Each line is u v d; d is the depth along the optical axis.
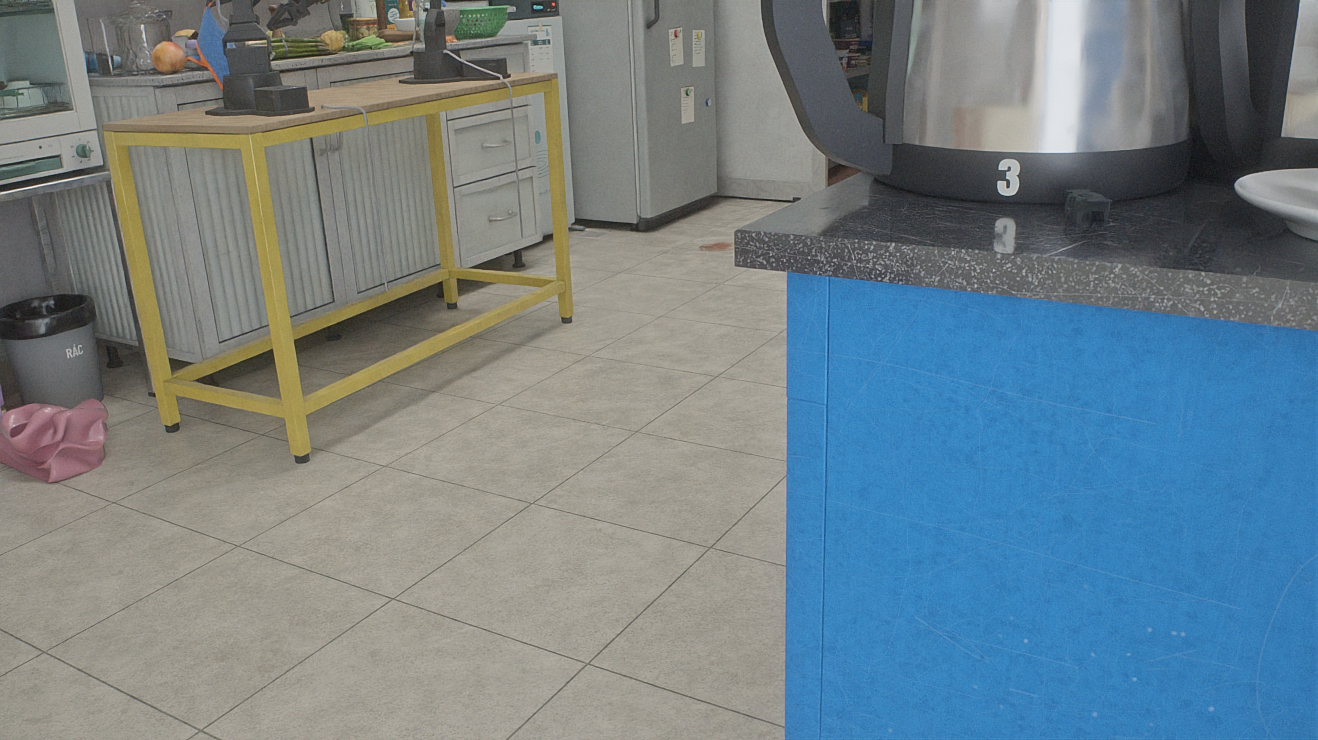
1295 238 0.446
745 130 4.871
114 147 2.334
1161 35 0.501
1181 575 0.461
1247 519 0.439
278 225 2.897
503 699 1.560
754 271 3.767
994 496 0.495
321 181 2.996
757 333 3.114
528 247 4.252
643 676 1.600
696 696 1.549
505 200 3.726
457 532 2.049
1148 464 0.454
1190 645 0.468
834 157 0.563
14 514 2.186
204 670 1.649
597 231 4.477
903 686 0.554
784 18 0.527
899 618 0.542
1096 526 0.474
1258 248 0.432
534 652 1.668
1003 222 0.492
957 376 0.486
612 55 4.200
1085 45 0.494
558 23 4.136
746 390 2.690
